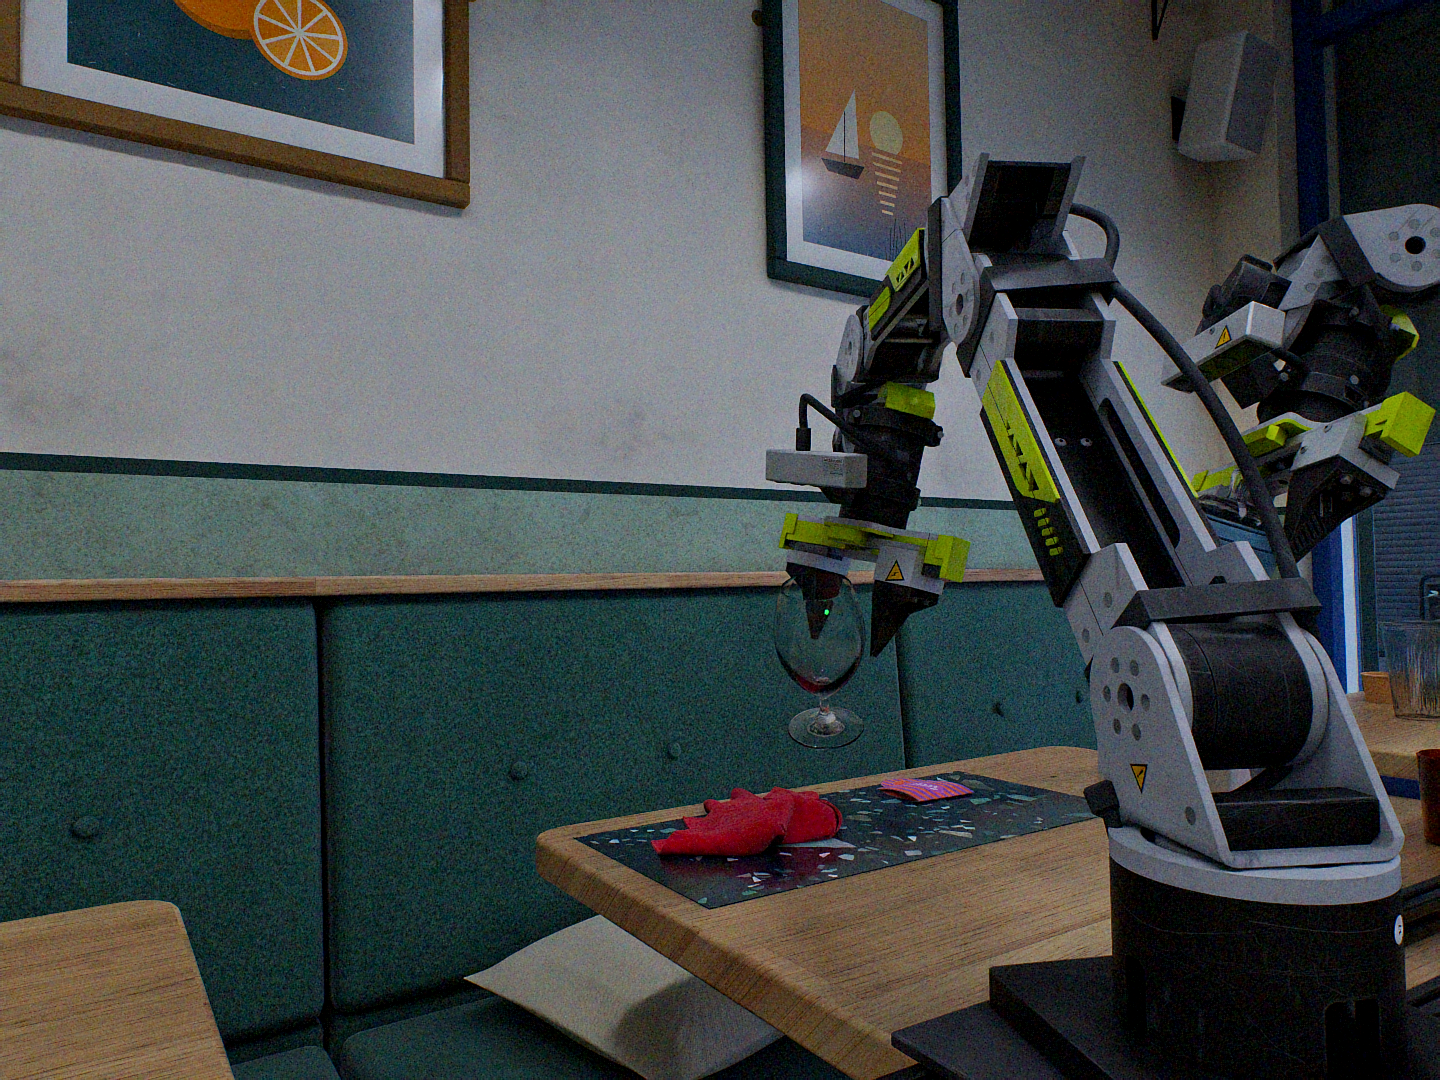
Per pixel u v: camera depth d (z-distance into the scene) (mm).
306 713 1055
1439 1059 326
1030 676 1725
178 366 1061
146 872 956
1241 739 350
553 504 1304
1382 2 2046
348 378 1162
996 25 1854
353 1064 988
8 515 973
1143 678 359
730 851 714
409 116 1206
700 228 1454
